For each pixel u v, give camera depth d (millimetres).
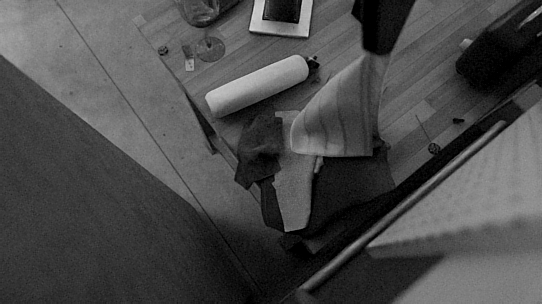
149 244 501
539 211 166
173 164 1687
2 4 2013
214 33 849
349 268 514
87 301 250
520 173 246
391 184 673
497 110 624
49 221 277
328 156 692
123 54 1888
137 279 367
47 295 213
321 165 685
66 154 428
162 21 864
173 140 1726
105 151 650
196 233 1072
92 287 270
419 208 421
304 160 710
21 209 251
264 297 1158
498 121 639
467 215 247
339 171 684
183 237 806
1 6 2009
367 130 612
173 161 1692
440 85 792
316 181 697
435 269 254
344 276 486
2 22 1973
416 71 805
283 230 698
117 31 1936
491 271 190
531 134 340
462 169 454
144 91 1815
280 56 825
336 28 846
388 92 789
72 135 512
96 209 395
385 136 757
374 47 432
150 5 1987
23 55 1901
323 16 858
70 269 258
